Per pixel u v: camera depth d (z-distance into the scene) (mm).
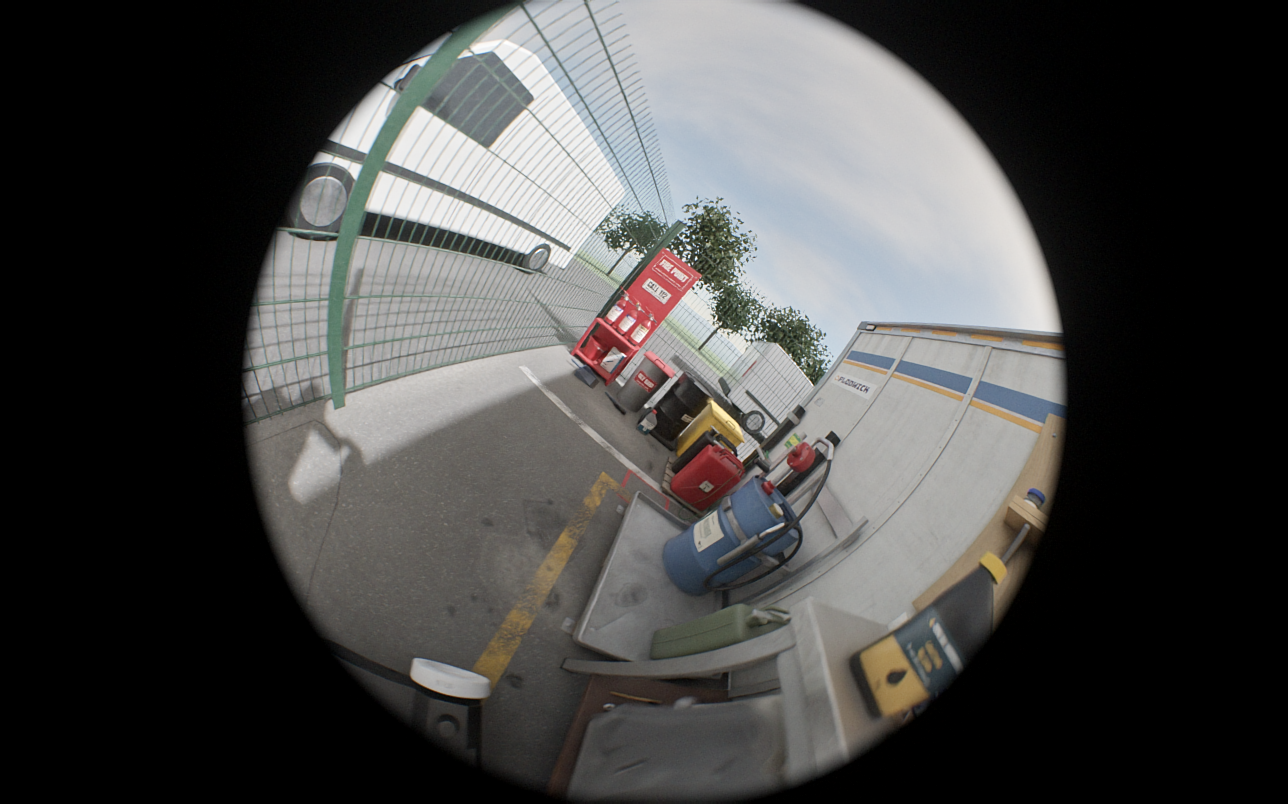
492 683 193
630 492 1436
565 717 198
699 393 2140
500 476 877
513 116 944
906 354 871
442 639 212
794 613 183
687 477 1612
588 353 2416
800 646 131
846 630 150
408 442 584
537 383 1618
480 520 650
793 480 1208
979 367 319
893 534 467
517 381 1462
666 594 821
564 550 819
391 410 576
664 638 547
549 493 1015
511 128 1074
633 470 1644
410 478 509
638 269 2438
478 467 816
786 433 1737
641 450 1934
